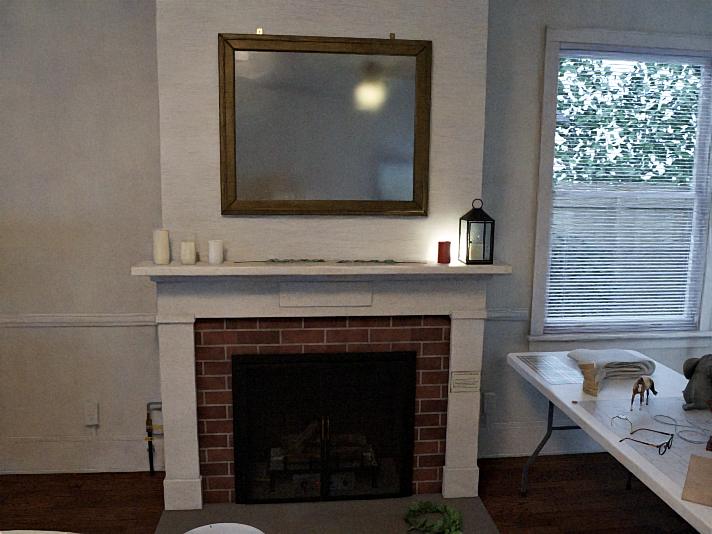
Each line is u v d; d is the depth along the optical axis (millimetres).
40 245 3009
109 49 2900
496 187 3222
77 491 3009
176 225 2620
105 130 2957
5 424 3130
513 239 3278
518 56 3125
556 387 2595
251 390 3197
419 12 2591
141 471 3236
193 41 2509
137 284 3093
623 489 3095
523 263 3306
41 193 2970
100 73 2913
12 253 2999
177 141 2565
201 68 2529
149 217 3047
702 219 3426
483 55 2651
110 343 3125
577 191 3330
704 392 2309
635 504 2948
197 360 2724
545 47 3120
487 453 3449
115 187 3006
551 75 3145
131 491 3026
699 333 3441
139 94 2949
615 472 3280
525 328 3367
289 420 3247
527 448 3473
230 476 2829
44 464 3174
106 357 3135
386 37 2593
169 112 2543
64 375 3125
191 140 2571
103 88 2925
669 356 3497
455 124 2685
